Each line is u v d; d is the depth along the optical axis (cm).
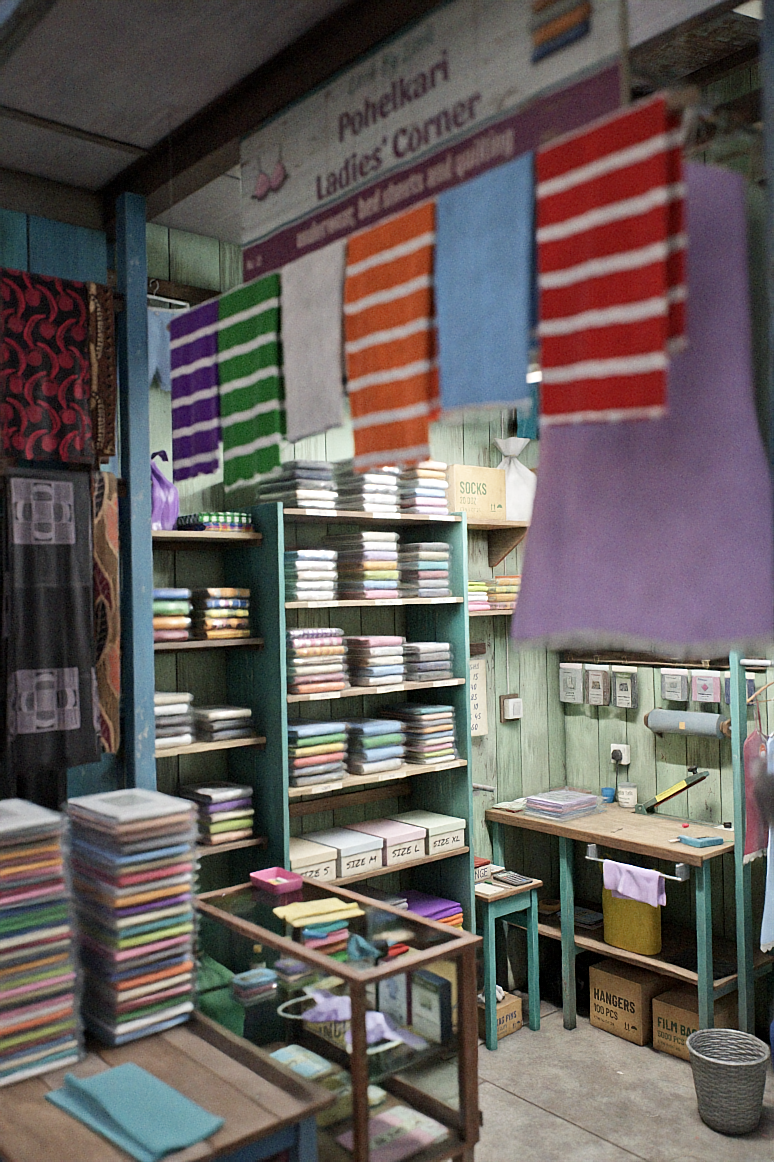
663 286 149.9
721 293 167.9
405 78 210.9
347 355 207.4
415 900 396.3
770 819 162.2
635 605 179.0
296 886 302.6
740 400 166.0
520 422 458.8
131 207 295.2
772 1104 354.6
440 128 202.9
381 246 199.8
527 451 473.3
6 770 288.1
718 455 168.1
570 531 190.2
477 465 450.9
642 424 179.0
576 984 439.0
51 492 278.6
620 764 461.1
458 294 182.3
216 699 360.6
